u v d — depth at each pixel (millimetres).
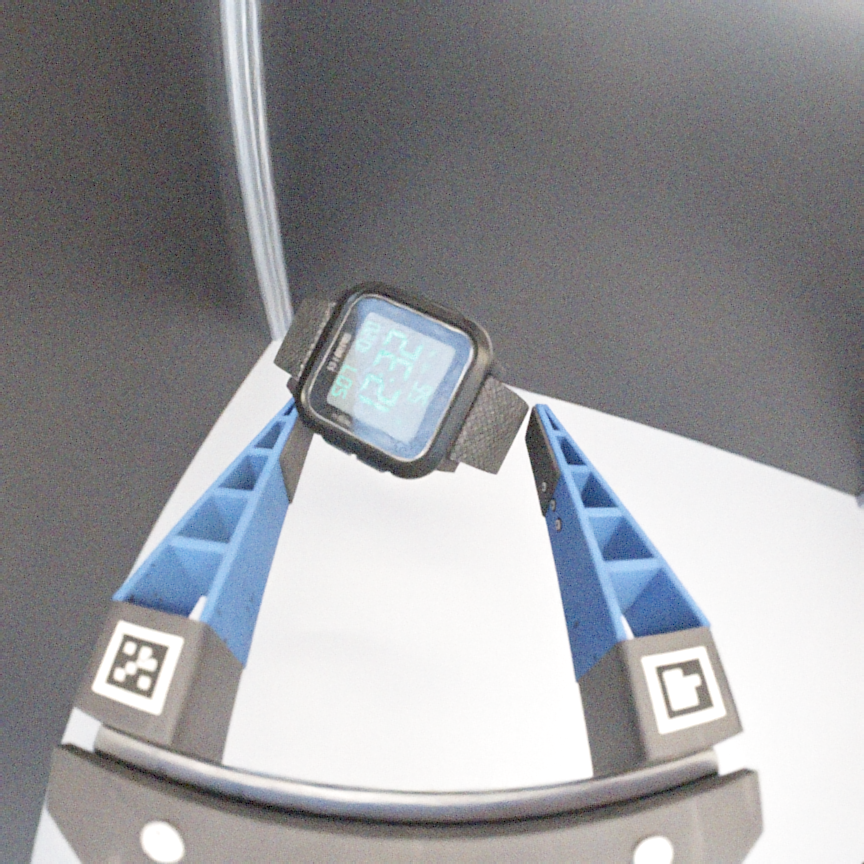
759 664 365
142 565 64
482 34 253
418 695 351
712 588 430
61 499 271
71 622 286
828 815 210
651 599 76
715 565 449
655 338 457
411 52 279
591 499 99
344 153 379
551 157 333
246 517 78
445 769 308
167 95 242
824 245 280
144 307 328
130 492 368
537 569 439
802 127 208
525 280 453
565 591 87
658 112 263
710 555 457
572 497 90
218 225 394
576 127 301
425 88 306
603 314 457
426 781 299
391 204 419
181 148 291
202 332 433
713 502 506
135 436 362
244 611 73
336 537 442
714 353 442
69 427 270
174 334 385
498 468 124
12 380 202
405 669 366
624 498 501
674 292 401
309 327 114
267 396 547
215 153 339
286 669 352
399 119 337
